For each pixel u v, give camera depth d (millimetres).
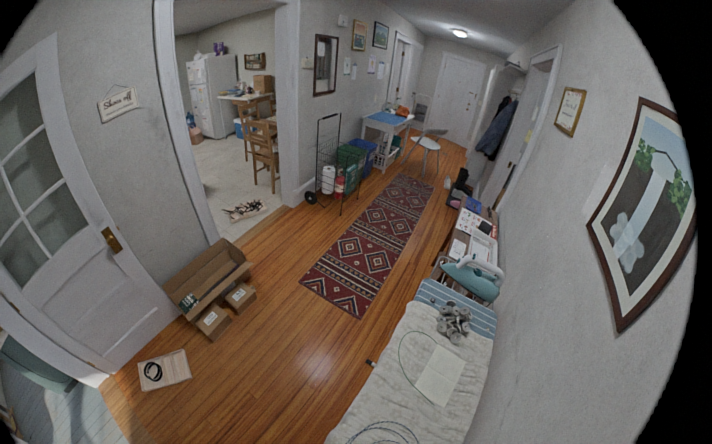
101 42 405
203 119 3747
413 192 2919
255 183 2827
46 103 286
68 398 683
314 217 2443
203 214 1530
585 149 417
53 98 308
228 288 1664
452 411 483
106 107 637
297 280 1868
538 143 934
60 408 556
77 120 528
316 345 1485
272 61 3028
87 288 792
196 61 2876
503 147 1843
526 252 785
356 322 1625
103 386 934
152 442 785
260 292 1762
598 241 299
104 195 838
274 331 1539
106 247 852
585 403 140
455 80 3846
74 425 538
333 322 1619
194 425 974
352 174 2262
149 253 1249
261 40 2838
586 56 267
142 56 649
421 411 495
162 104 912
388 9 2043
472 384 535
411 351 635
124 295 1034
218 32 3077
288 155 2086
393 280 1910
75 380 818
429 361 607
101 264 852
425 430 451
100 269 852
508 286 840
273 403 1174
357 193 2812
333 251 2108
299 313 1657
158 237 1275
